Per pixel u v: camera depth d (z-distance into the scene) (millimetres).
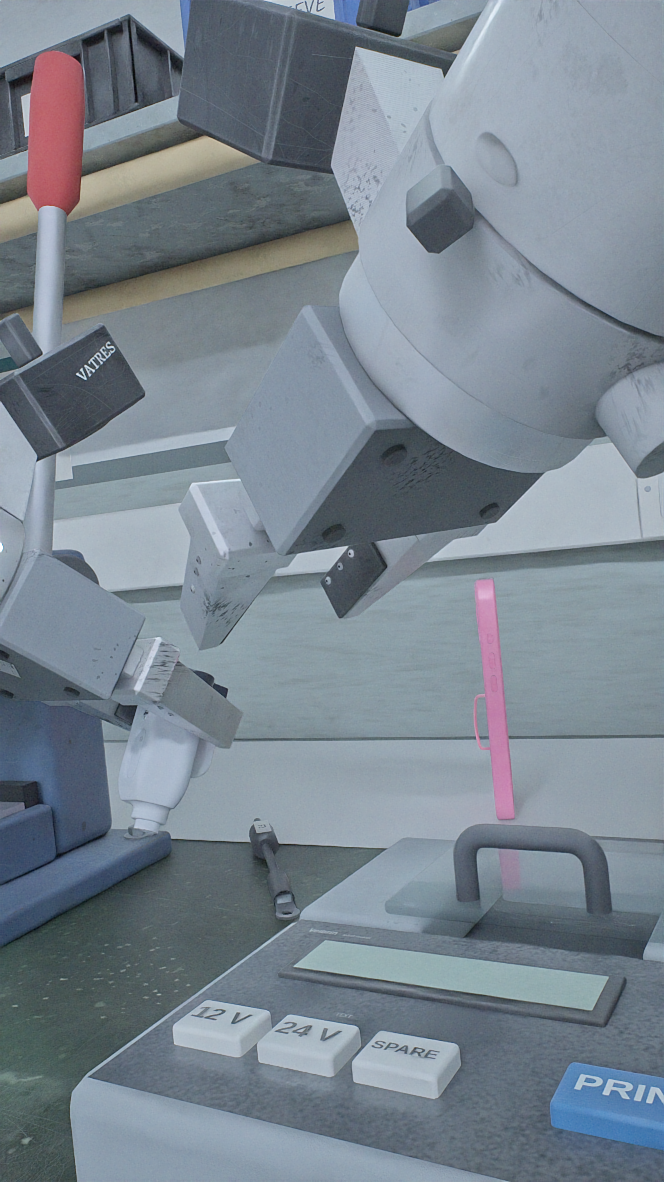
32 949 452
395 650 952
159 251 918
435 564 928
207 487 236
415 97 221
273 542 226
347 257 945
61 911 494
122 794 380
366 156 218
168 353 1043
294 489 216
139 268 962
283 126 214
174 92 742
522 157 155
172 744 378
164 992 390
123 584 1049
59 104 537
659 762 704
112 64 694
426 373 188
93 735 579
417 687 945
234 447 233
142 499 1071
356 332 198
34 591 317
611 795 625
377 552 295
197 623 275
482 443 195
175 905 495
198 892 512
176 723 372
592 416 187
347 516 223
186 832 634
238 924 459
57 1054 346
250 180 774
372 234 189
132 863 550
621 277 160
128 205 801
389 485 218
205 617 265
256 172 760
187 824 654
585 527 831
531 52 149
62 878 508
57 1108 310
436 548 295
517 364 176
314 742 921
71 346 342
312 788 727
